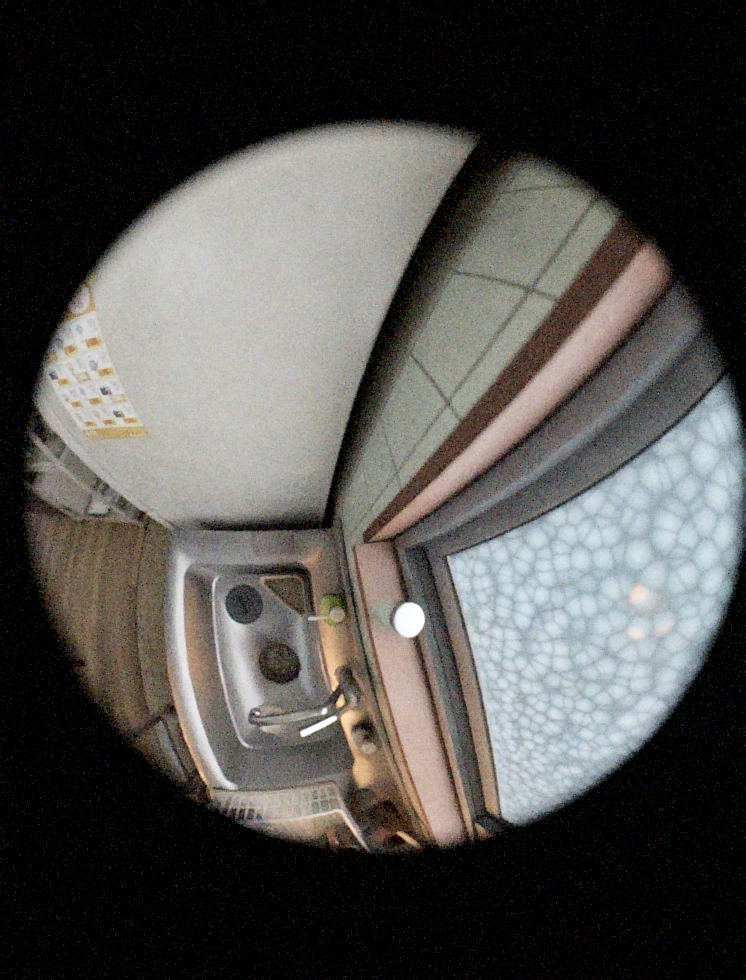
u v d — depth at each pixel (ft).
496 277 0.228
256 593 1.616
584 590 0.317
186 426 0.599
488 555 0.672
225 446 0.803
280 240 0.207
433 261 0.412
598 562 0.297
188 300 0.225
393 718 0.496
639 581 0.177
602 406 0.206
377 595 0.838
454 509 0.628
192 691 0.501
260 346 0.476
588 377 0.215
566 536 0.400
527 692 0.353
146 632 1.285
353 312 0.472
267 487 1.243
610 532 0.278
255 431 0.797
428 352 0.489
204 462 0.834
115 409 0.297
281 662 1.413
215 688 0.760
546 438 0.335
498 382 0.290
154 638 1.338
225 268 0.210
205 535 1.254
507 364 0.265
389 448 0.744
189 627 0.841
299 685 1.242
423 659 0.717
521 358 0.236
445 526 0.674
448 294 0.371
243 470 1.011
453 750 0.367
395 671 0.646
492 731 0.382
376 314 0.493
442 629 0.795
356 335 0.550
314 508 1.736
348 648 1.278
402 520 0.741
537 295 0.172
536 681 0.345
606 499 0.296
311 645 1.560
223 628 1.250
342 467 1.671
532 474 0.400
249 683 1.037
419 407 0.548
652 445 0.167
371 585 0.856
